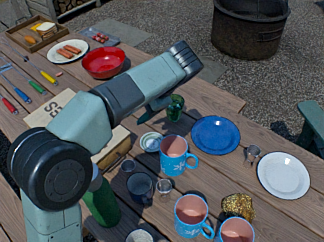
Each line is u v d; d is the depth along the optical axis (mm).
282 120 2045
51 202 314
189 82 1724
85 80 1292
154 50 2800
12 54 1518
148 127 1062
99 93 372
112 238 760
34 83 1260
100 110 354
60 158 309
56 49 1499
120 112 379
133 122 1084
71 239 367
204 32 3043
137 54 1977
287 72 2477
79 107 358
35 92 1249
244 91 2299
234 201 787
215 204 825
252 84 2362
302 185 837
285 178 871
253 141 992
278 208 802
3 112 1160
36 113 1006
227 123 1041
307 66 2542
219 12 2482
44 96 1224
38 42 1509
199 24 3187
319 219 763
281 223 765
